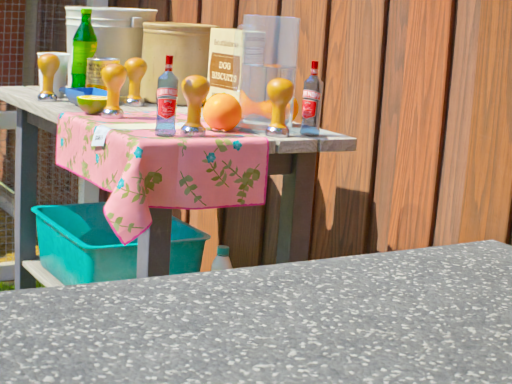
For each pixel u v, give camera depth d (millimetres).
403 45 2108
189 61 2230
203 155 1731
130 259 2209
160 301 1161
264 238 2668
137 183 1650
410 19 2054
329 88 2364
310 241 2468
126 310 1118
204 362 974
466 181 1936
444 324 1140
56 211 2523
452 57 1972
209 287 1232
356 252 2284
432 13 1989
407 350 1045
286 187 1965
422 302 1224
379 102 2189
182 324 1084
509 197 1831
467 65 1934
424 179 2052
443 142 2015
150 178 1703
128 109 2142
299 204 1954
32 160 2489
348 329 1104
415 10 2036
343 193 2316
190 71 2237
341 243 2335
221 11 2775
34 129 2472
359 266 1379
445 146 2010
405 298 1237
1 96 2410
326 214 2406
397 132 2149
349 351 1033
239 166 1779
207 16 2887
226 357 993
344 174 2307
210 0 2865
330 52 2350
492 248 1535
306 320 1128
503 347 1067
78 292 1170
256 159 1796
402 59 2115
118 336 1030
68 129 1955
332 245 2368
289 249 1969
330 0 2334
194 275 1280
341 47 2310
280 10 2533
